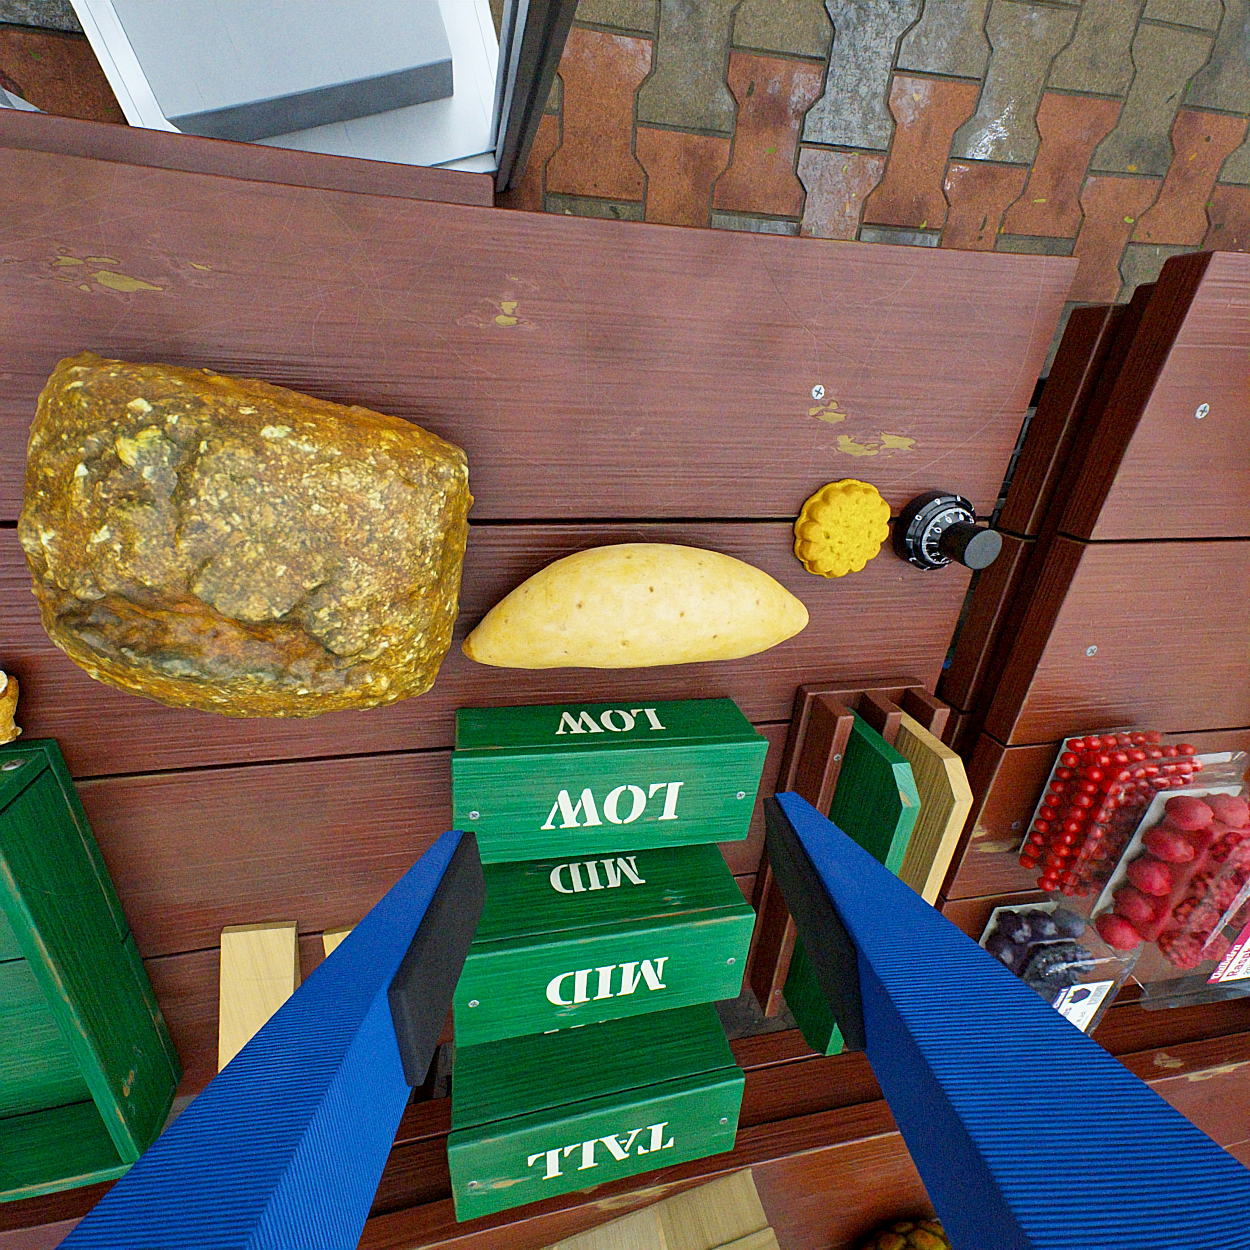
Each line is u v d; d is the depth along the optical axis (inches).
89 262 9.23
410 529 9.21
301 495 8.40
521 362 10.96
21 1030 14.35
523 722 13.26
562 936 13.01
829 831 3.10
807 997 17.05
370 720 13.30
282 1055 2.21
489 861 13.06
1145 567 13.88
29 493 8.38
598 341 11.07
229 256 9.51
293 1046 2.24
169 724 12.41
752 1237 15.56
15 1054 14.59
